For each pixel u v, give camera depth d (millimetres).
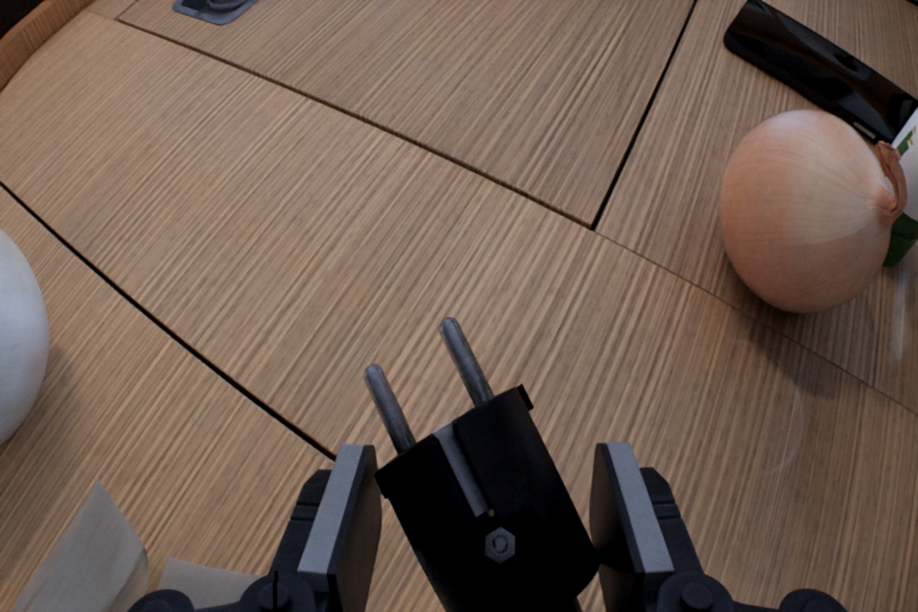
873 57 345
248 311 231
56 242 249
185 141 282
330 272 241
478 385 117
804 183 182
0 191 268
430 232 252
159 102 300
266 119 289
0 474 190
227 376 219
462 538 96
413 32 328
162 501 191
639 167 274
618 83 307
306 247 248
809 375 219
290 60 315
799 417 209
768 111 302
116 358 219
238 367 219
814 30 355
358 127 285
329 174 269
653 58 321
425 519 100
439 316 231
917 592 170
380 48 319
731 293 239
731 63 324
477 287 238
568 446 205
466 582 97
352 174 269
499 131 284
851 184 177
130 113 296
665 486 105
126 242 249
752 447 204
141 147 281
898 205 168
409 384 217
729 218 213
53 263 243
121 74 316
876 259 183
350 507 97
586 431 208
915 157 205
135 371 216
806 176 182
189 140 283
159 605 72
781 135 194
